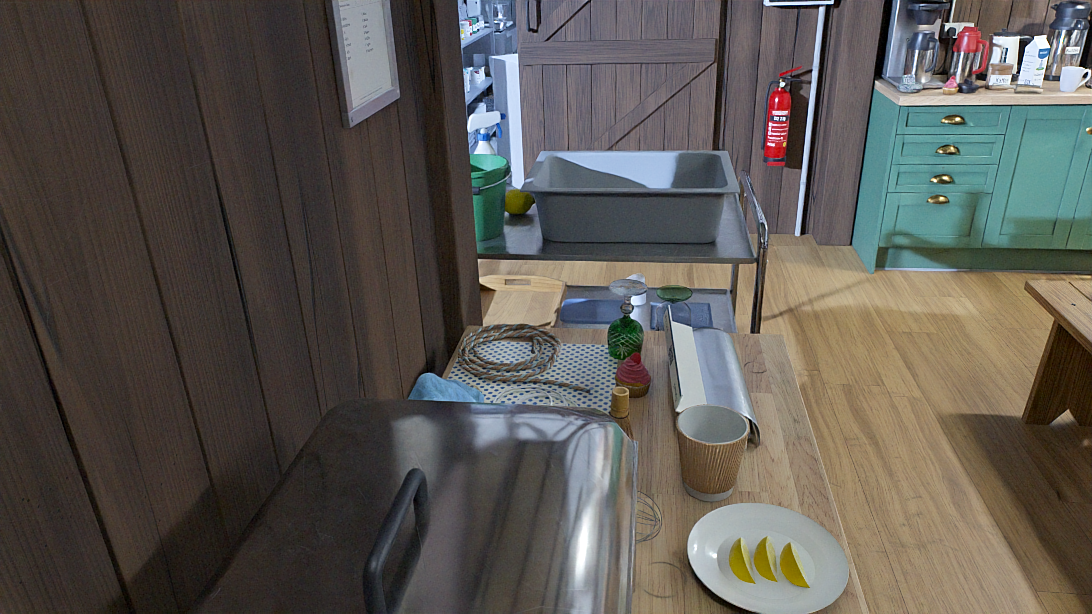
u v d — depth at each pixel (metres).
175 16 0.730
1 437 0.547
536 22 4.160
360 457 0.734
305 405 1.029
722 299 2.391
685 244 1.943
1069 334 2.572
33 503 0.577
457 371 1.481
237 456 0.861
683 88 4.207
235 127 0.840
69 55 0.600
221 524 0.839
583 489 0.707
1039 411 2.704
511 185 5.612
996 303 3.607
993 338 3.303
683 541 1.048
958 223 3.799
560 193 1.914
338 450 0.751
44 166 0.578
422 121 1.517
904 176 3.737
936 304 3.618
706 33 4.074
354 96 1.153
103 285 0.644
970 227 3.800
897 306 3.613
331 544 0.628
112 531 0.662
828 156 4.129
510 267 4.202
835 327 3.443
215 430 0.816
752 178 4.409
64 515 0.608
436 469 0.712
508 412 0.801
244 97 0.857
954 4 3.888
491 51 6.588
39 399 0.580
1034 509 2.333
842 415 2.818
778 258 4.191
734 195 2.281
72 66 0.603
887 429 2.730
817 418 2.806
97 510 0.647
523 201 2.159
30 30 0.562
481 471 0.708
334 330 1.118
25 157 0.560
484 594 0.575
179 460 0.754
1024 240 3.785
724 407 1.141
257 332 0.898
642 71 4.199
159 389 0.721
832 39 4.047
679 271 4.074
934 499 2.389
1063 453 2.574
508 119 5.412
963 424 2.742
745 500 1.120
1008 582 2.079
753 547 1.024
